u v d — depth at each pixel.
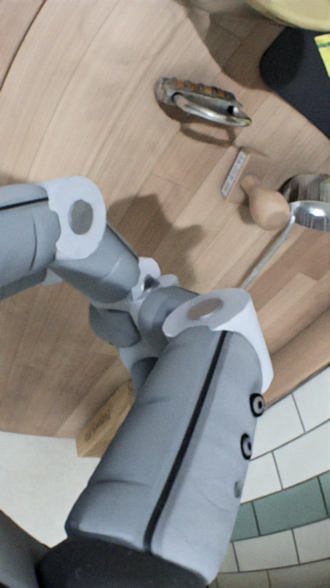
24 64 0.156
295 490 0.437
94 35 0.150
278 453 0.491
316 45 0.157
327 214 0.286
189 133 0.226
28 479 0.619
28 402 0.535
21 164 0.220
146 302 0.083
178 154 0.240
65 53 0.157
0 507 0.541
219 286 0.377
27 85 0.170
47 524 0.570
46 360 0.438
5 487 0.578
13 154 0.212
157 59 0.173
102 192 0.257
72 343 0.416
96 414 0.610
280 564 0.399
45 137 0.208
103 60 0.168
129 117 0.208
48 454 0.683
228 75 0.187
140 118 0.210
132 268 0.084
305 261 0.365
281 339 0.505
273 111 0.213
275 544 0.427
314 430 0.443
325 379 0.449
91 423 0.628
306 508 0.406
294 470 0.452
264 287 0.392
